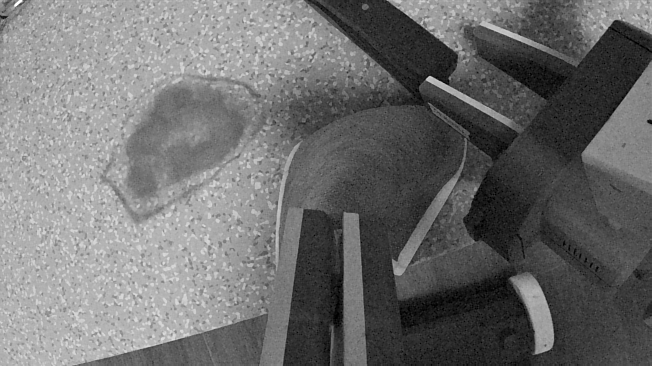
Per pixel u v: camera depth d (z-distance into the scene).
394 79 0.286
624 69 0.154
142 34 0.310
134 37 0.311
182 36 0.306
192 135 0.300
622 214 0.096
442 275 1.148
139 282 0.301
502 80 0.278
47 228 0.313
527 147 0.160
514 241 0.160
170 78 0.305
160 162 0.302
